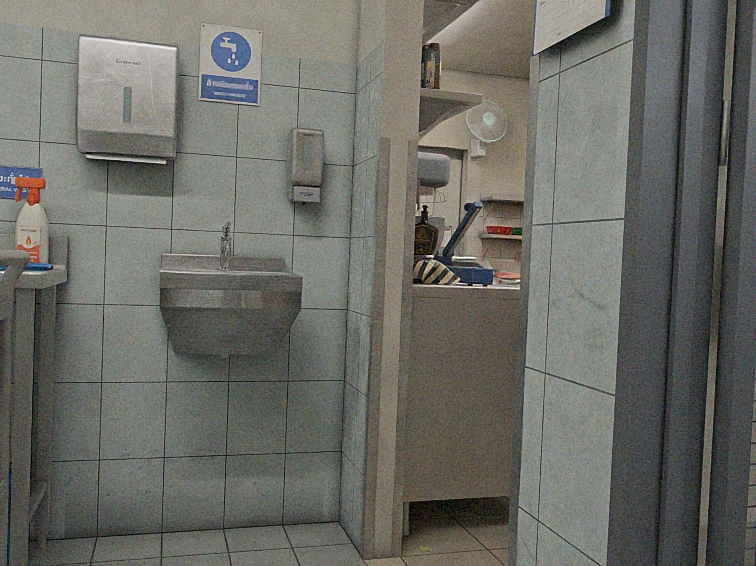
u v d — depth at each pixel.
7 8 2.201
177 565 2.148
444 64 6.862
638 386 0.993
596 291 1.079
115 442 2.340
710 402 1.228
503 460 2.500
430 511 2.703
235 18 2.392
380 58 2.235
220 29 2.376
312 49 2.467
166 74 2.203
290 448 2.502
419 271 2.494
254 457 2.468
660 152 0.987
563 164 1.180
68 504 2.308
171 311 2.030
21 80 2.220
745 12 0.986
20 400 1.838
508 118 7.227
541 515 1.213
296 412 2.503
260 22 2.415
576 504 1.113
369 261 2.284
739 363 0.987
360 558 2.253
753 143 0.978
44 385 2.203
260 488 2.478
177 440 2.394
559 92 1.199
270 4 2.422
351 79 2.510
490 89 7.160
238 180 2.416
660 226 0.992
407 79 2.222
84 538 2.319
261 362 2.462
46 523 2.221
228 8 2.384
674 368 0.994
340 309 2.532
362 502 2.275
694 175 0.990
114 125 2.168
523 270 1.297
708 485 1.234
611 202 1.050
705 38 0.986
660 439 1.006
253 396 2.459
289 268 2.476
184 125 2.360
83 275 2.293
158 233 2.351
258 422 2.467
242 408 2.450
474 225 7.171
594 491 1.068
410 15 2.217
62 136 2.259
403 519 2.455
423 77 2.558
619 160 1.034
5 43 2.204
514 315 2.489
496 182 7.219
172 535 2.373
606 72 1.072
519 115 7.259
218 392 2.426
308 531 2.457
